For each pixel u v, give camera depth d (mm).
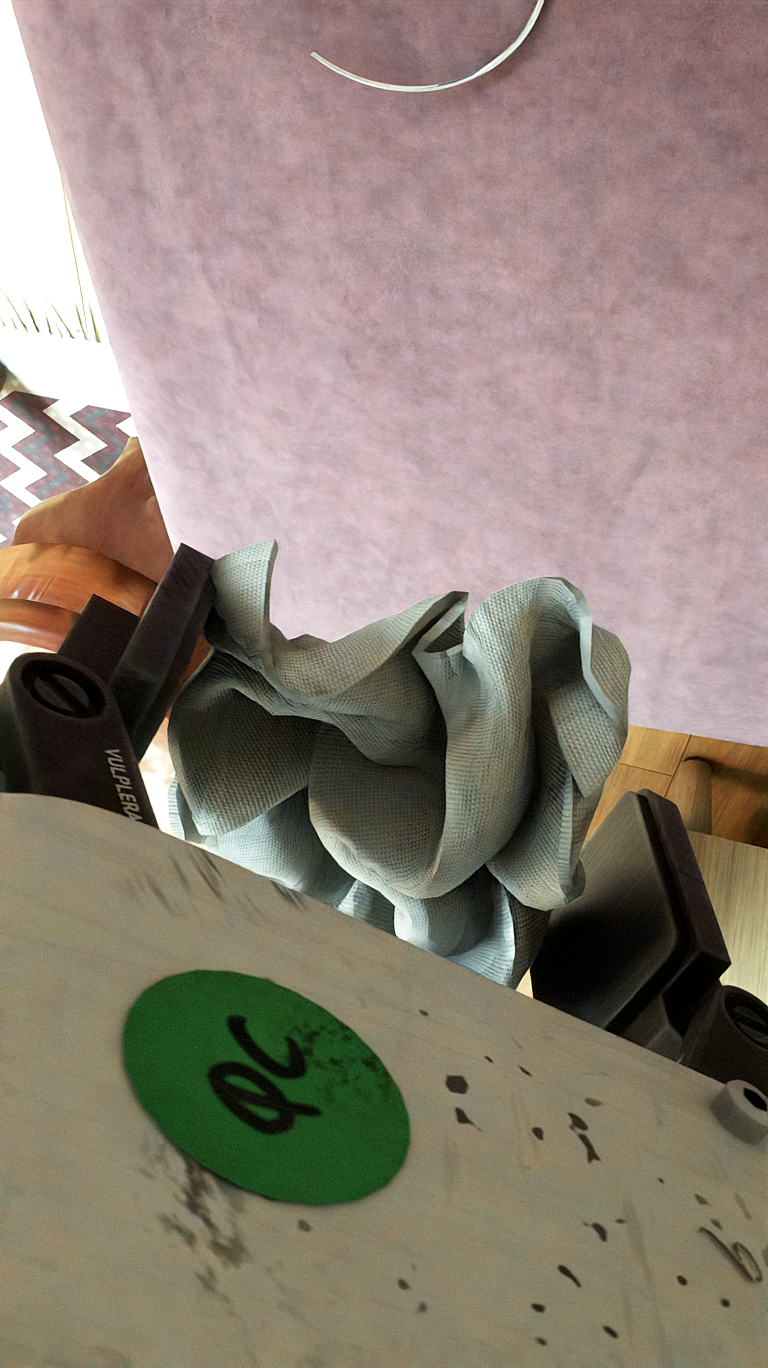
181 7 241
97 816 95
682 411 294
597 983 156
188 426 346
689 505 318
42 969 76
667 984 144
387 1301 65
